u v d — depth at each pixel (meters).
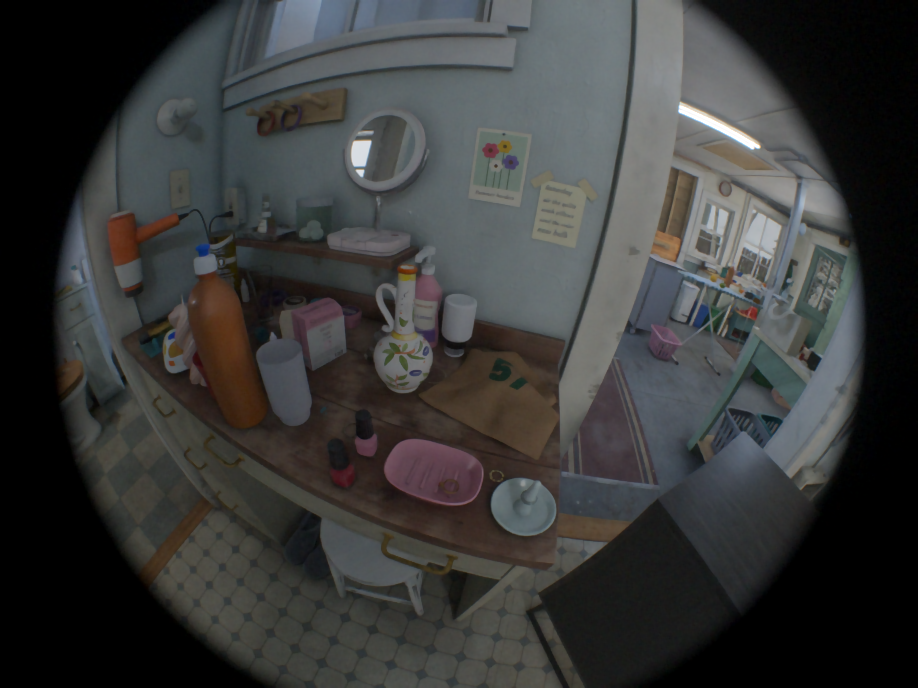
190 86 0.405
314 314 0.481
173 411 0.485
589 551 0.936
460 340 0.588
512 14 0.338
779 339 0.894
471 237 0.586
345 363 0.551
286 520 0.822
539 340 0.629
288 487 0.396
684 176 3.036
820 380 0.511
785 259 1.729
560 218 0.521
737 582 0.183
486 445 0.422
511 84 0.426
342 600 0.680
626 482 1.258
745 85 0.792
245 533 0.786
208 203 0.659
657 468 1.339
